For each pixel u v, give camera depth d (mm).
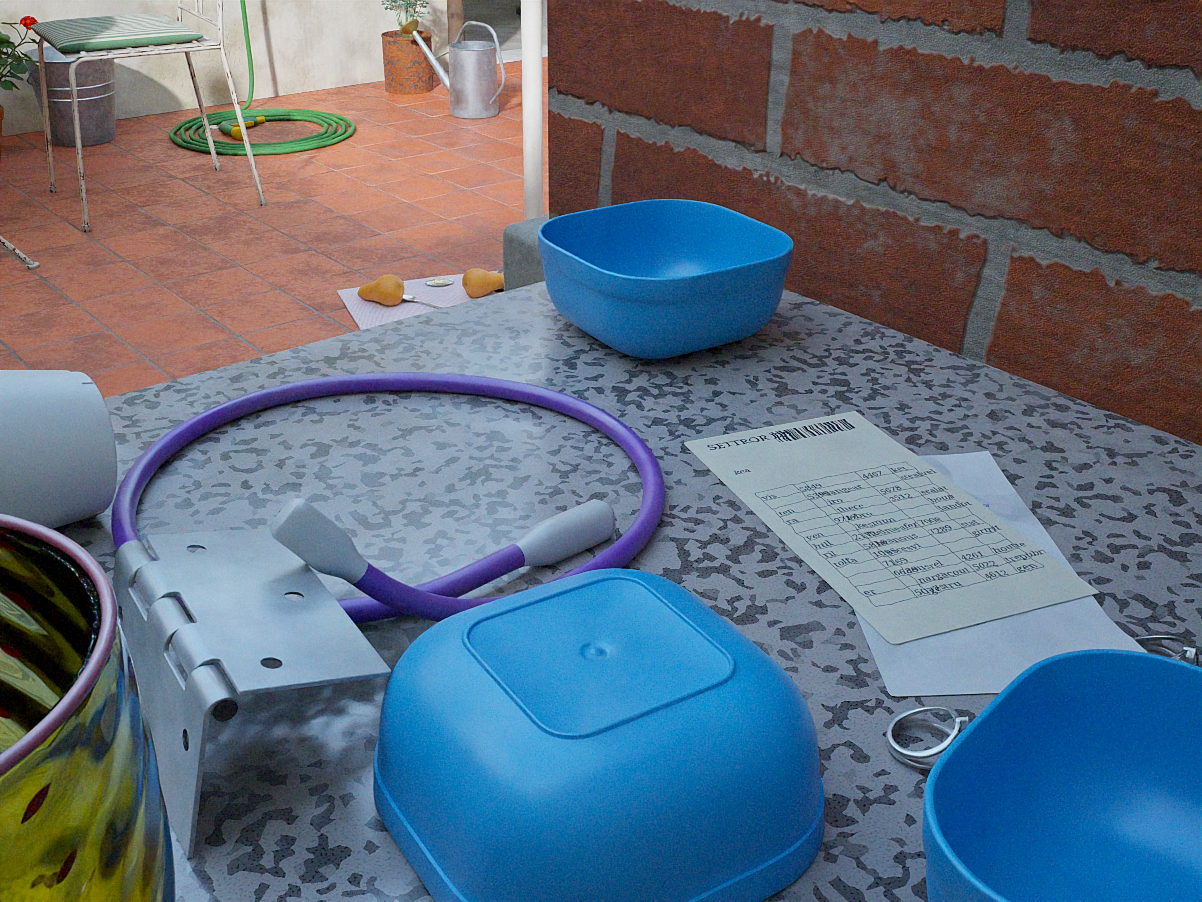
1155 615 409
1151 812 317
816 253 671
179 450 501
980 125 575
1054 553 440
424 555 436
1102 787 322
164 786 328
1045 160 556
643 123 744
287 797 334
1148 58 509
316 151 4149
